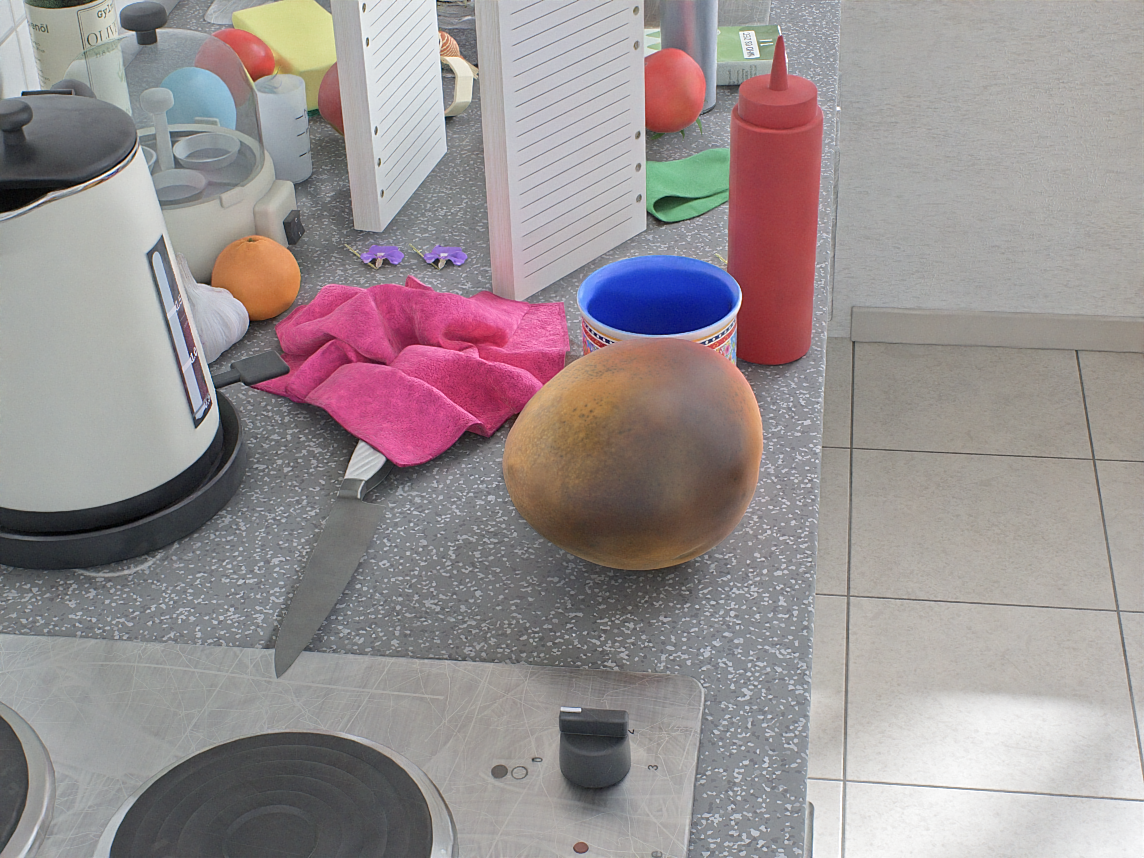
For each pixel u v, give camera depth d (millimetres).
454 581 1050
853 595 2459
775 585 1039
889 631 2399
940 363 2911
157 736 948
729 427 996
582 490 976
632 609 1026
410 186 1429
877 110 2768
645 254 1349
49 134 1011
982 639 2381
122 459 1056
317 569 1051
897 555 2525
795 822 894
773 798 907
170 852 865
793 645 998
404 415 1153
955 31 2689
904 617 2420
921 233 2868
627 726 902
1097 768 2189
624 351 1022
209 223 1299
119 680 983
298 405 1201
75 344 1017
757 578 1044
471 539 1081
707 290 1149
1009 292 2904
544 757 927
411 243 1373
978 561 2509
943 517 2591
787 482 1117
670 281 1160
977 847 2095
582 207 1314
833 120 1521
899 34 2701
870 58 2726
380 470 1122
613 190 1334
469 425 1141
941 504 2615
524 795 906
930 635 2390
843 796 2165
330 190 1446
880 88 2749
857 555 2528
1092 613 2415
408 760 919
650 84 1460
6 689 980
